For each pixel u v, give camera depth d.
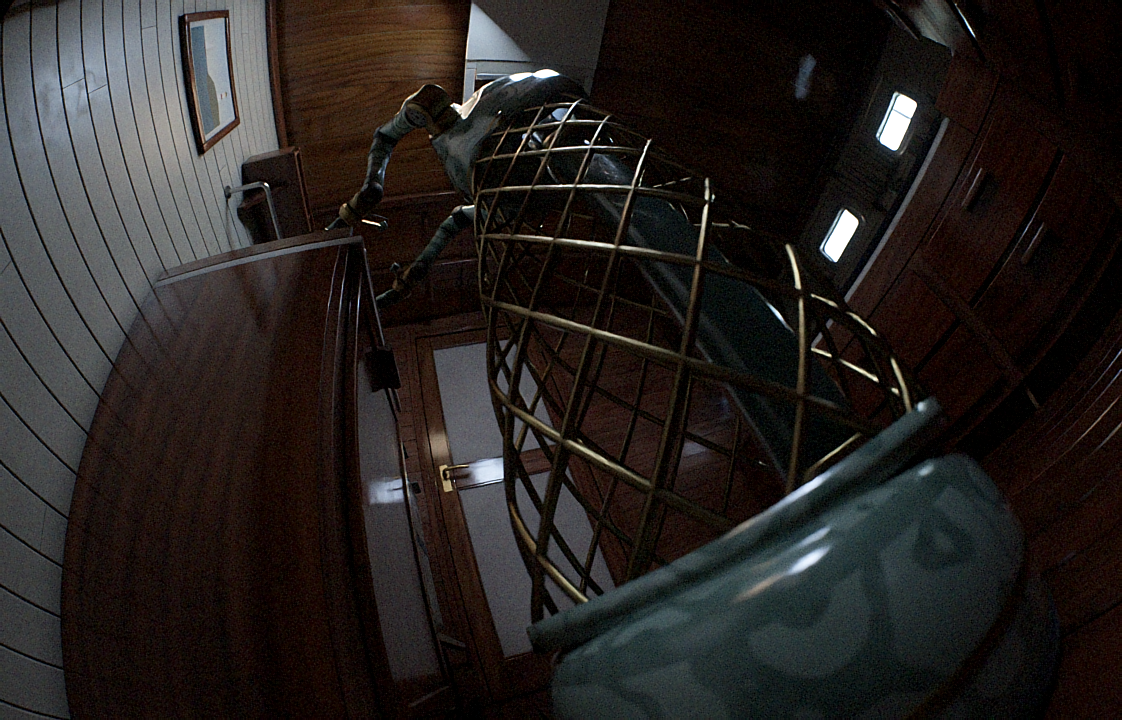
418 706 0.313
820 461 0.235
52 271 0.199
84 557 0.184
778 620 0.119
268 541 0.295
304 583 0.280
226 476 0.322
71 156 0.185
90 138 0.217
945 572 0.095
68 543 0.178
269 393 0.401
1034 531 0.180
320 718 0.204
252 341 0.446
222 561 0.265
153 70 0.320
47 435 0.188
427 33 1.188
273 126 1.094
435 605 1.162
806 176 2.258
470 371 2.189
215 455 0.333
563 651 0.218
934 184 0.677
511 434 0.317
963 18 0.252
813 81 1.678
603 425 2.076
